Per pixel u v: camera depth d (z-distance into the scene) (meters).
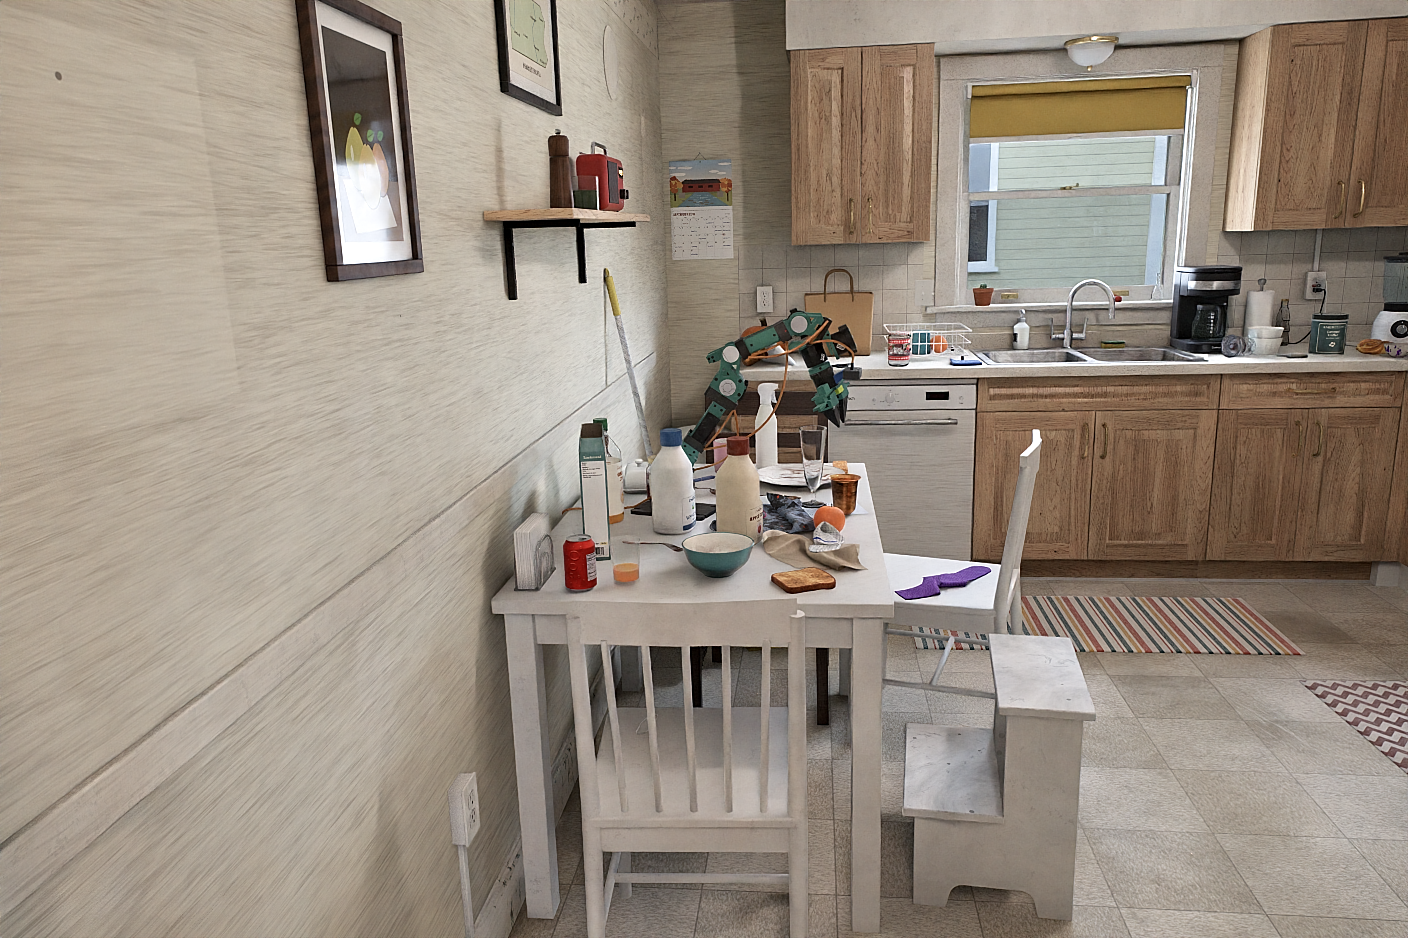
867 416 4.164
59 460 0.934
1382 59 3.935
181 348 1.112
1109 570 4.289
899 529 4.260
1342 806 2.622
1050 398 4.093
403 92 1.666
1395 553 4.088
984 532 4.240
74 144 0.956
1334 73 3.967
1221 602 4.004
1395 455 4.003
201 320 1.149
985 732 2.526
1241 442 4.055
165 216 1.087
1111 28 3.984
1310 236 4.398
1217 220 4.425
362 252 1.536
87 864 0.970
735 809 1.847
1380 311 4.226
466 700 2.006
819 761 2.908
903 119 4.136
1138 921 2.213
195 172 1.140
